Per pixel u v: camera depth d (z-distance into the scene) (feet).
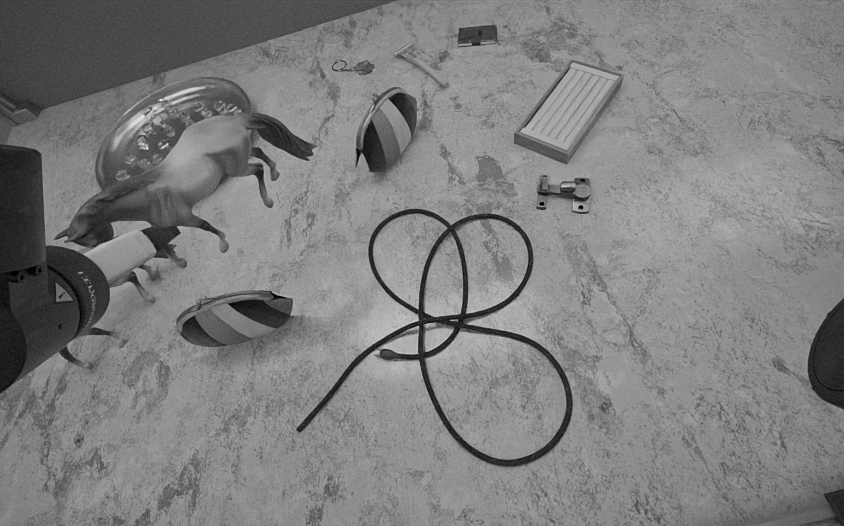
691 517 1.300
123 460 1.695
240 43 2.859
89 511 1.625
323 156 2.283
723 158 1.855
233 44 2.855
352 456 1.552
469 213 1.952
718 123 1.943
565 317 1.652
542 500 1.387
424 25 2.658
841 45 2.026
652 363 1.521
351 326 1.793
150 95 2.651
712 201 1.770
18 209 0.576
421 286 1.794
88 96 2.945
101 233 1.119
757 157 1.828
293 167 2.284
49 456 1.758
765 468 1.324
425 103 2.335
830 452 1.314
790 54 2.054
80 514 1.626
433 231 1.941
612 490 1.366
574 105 2.053
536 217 1.881
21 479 1.733
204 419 1.716
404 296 1.814
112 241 0.862
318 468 1.553
